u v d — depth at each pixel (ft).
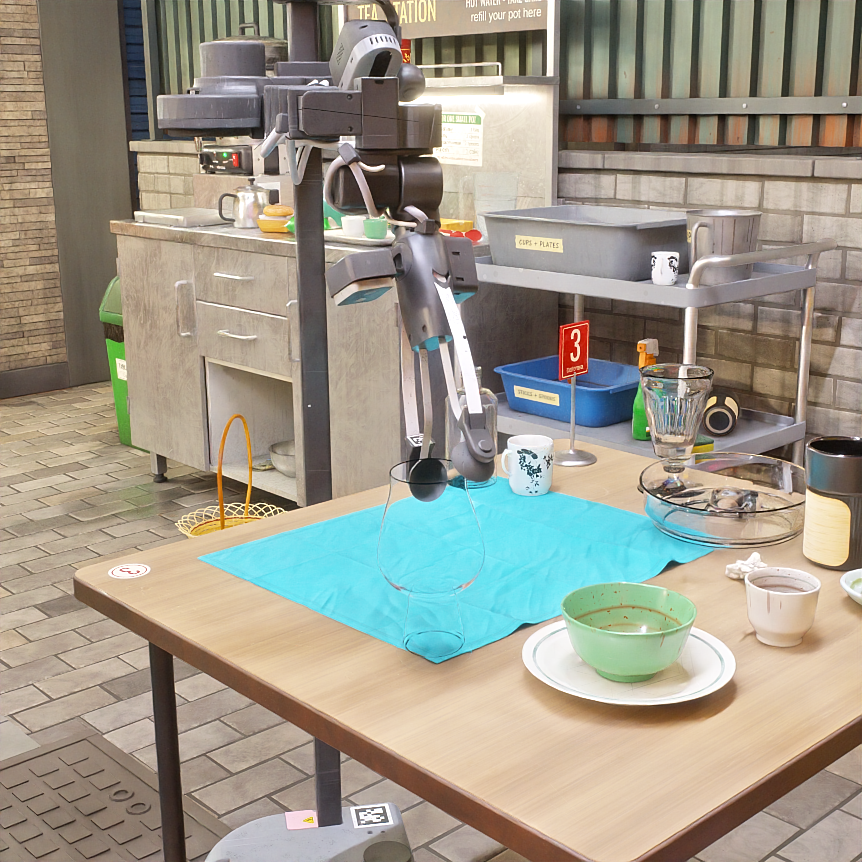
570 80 11.498
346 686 3.475
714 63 10.353
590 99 11.458
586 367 5.619
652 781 2.973
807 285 9.004
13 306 17.867
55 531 12.350
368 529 4.753
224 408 12.723
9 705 8.726
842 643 3.722
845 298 9.473
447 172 12.078
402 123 3.537
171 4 16.061
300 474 11.504
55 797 7.571
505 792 2.931
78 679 9.113
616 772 3.014
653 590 3.630
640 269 8.953
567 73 11.601
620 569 4.320
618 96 11.131
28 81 17.440
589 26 11.293
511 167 11.453
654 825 2.791
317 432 5.769
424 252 3.581
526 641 3.591
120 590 4.183
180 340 12.639
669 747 3.129
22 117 17.463
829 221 9.452
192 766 7.896
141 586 4.216
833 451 4.413
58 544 11.956
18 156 17.515
